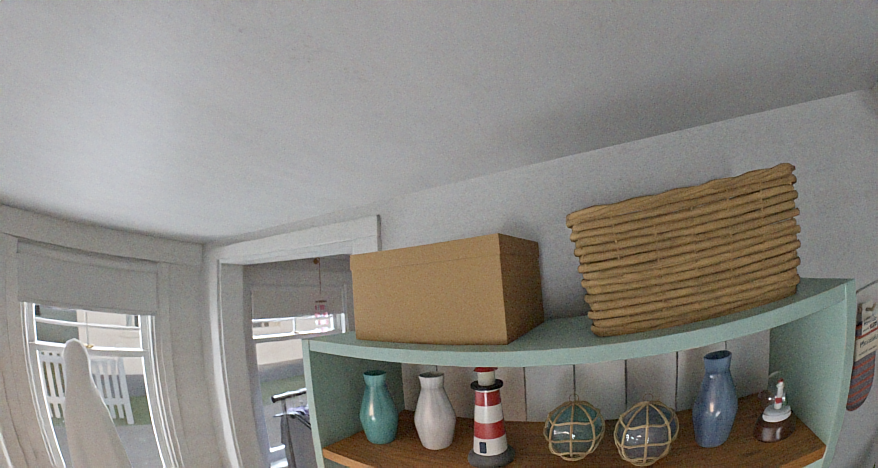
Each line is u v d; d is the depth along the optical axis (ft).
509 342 1.460
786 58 0.999
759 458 0.656
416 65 1.249
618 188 2.112
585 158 2.270
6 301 1.659
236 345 4.476
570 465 1.284
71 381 2.186
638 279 1.198
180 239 4.648
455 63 1.254
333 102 1.446
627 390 1.716
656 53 1.160
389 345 1.674
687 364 1.554
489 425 1.509
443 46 1.149
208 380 4.485
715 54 1.104
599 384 1.821
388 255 1.885
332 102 1.445
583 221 1.354
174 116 1.313
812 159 1.322
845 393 0.419
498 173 2.597
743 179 0.990
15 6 0.327
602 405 1.771
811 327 0.809
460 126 1.793
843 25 0.596
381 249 3.021
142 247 4.105
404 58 1.200
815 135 1.313
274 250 3.783
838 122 1.174
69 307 2.670
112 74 0.895
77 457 1.665
